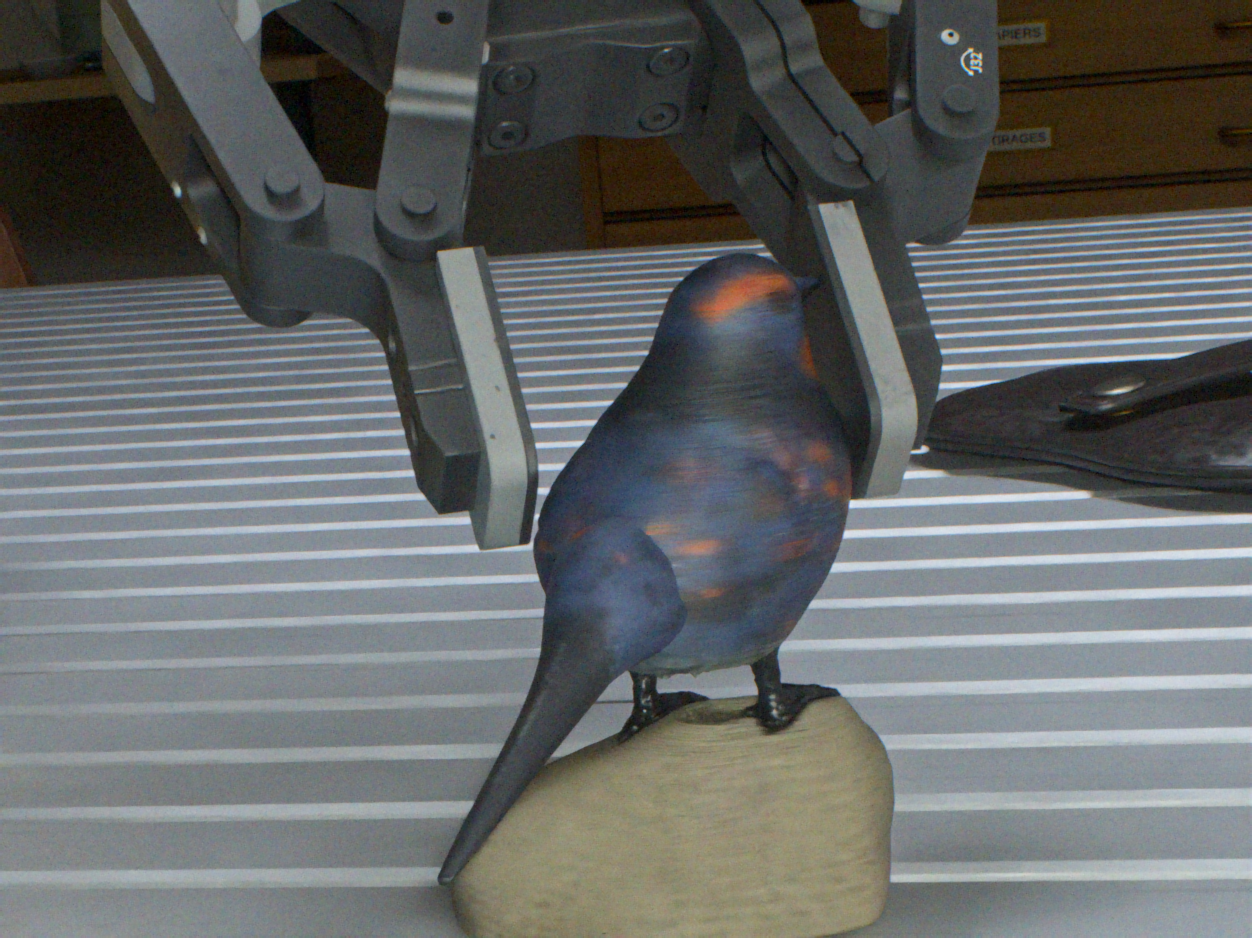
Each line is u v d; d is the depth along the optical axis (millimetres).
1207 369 861
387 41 525
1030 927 490
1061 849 529
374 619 771
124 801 617
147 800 616
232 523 919
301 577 828
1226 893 498
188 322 1468
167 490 989
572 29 521
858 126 514
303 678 710
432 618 767
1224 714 605
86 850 585
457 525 882
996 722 615
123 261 4886
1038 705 625
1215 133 3788
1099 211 3845
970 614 711
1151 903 497
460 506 500
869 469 501
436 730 651
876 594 741
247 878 562
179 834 590
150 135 531
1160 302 1216
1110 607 705
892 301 506
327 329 1388
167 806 611
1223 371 857
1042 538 788
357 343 1334
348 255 503
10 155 4895
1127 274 1315
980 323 1204
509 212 4706
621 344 1242
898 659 675
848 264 503
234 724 672
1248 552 754
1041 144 3842
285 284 511
